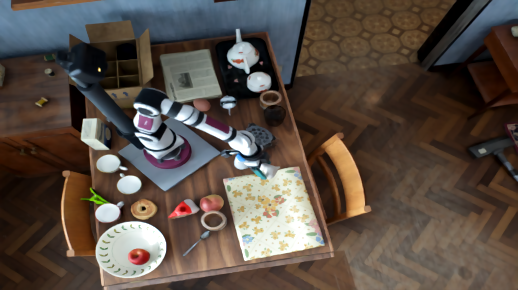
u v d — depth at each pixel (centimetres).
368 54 267.3
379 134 245.2
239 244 147.6
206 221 145.7
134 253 138.6
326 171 173.2
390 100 254.2
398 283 212.5
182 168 156.9
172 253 146.3
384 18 278.8
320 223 150.7
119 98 157.4
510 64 201.3
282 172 156.4
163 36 180.3
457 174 235.8
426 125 247.7
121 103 162.2
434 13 280.9
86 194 157.2
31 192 230.2
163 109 102.3
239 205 152.8
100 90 108.8
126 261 143.7
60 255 217.0
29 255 216.8
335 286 211.8
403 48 269.4
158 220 150.8
